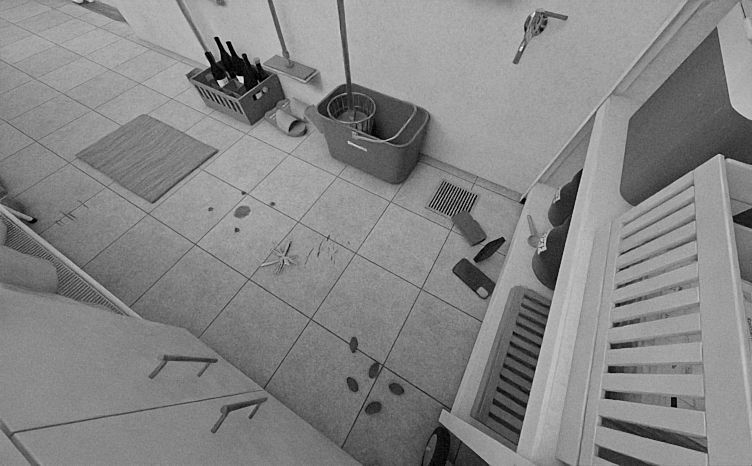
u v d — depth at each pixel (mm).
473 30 786
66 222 1063
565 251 510
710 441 197
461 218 1074
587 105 786
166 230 1051
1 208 945
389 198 1147
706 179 313
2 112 1394
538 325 740
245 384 661
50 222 1062
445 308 913
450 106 1016
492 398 637
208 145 1280
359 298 926
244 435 438
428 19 824
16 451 211
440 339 862
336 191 1162
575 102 796
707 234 279
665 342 342
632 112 677
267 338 856
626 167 559
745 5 436
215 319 883
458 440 731
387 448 720
